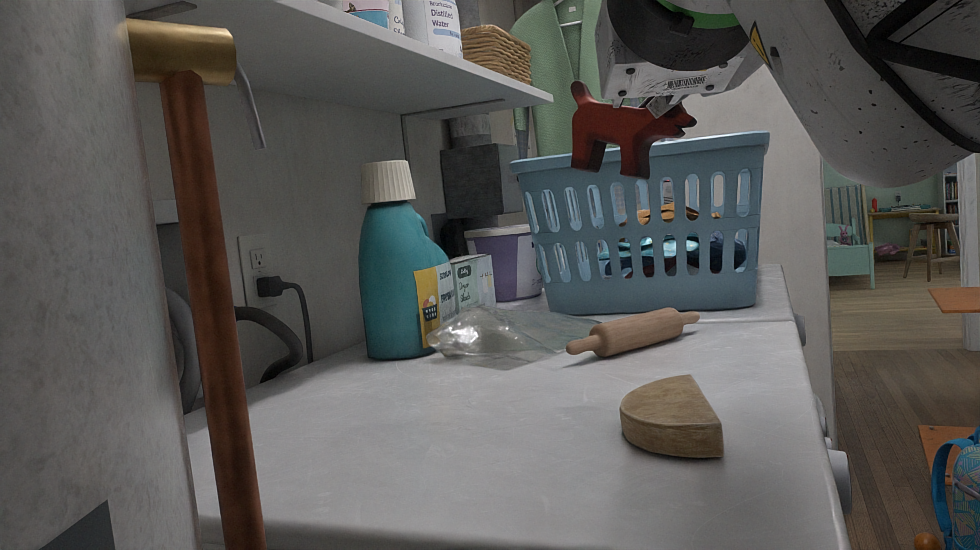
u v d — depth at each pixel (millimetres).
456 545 442
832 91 288
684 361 824
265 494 543
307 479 566
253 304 1080
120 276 210
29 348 163
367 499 514
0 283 156
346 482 551
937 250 7385
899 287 6914
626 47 486
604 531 429
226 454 383
